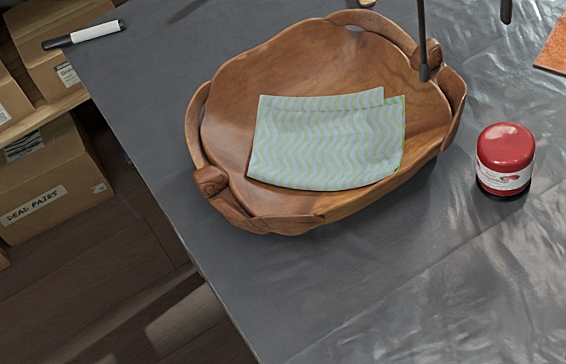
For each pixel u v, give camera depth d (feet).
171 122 3.729
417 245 3.113
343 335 2.961
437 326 2.910
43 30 5.816
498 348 2.820
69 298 6.391
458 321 2.905
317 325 3.004
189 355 5.903
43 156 6.423
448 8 3.798
